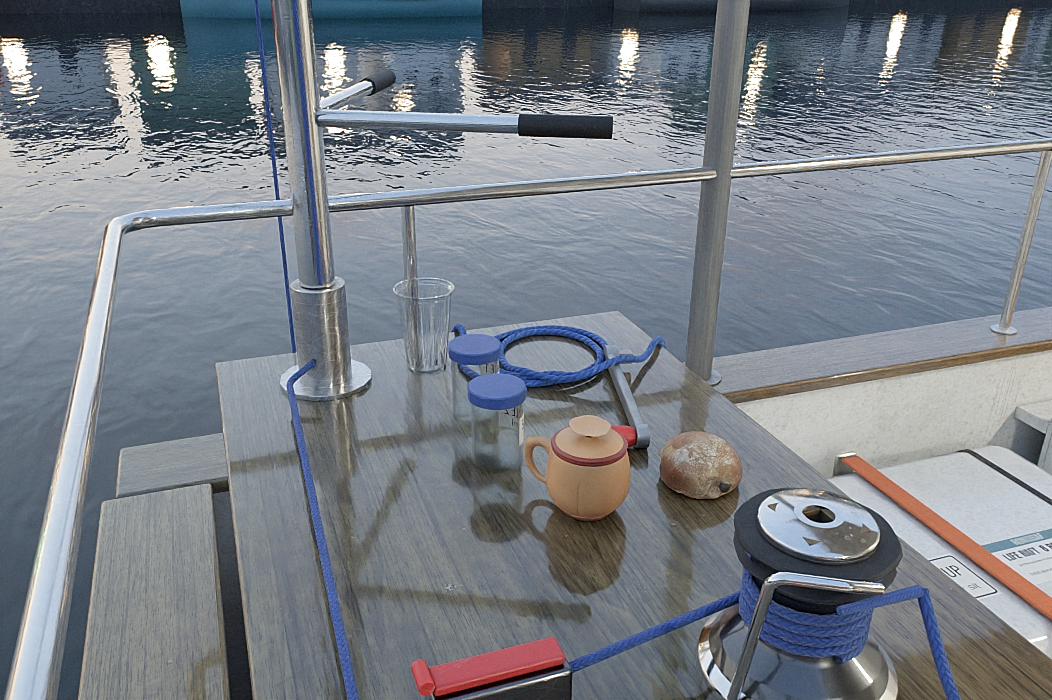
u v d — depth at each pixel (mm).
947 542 1702
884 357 1983
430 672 764
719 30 1598
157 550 1339
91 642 1164
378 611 919
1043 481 1899
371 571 977
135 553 1333
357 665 850
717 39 1606
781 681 768
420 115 1209
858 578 713
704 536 1039
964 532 1732
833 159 1769
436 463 1182
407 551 1010
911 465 1953
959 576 1610
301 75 1184
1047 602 1531
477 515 1074
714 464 1096
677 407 1330
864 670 778
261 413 1306
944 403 2084
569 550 1013
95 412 809
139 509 1436
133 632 1181
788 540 739
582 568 984
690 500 1106
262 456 1196
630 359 1402
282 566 985
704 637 847
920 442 2108
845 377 1908
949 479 1903
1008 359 2098
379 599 936
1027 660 864
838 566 725
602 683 831
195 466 1554
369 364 1461
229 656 1697
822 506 776
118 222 1334
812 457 2010
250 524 1056
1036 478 1910
